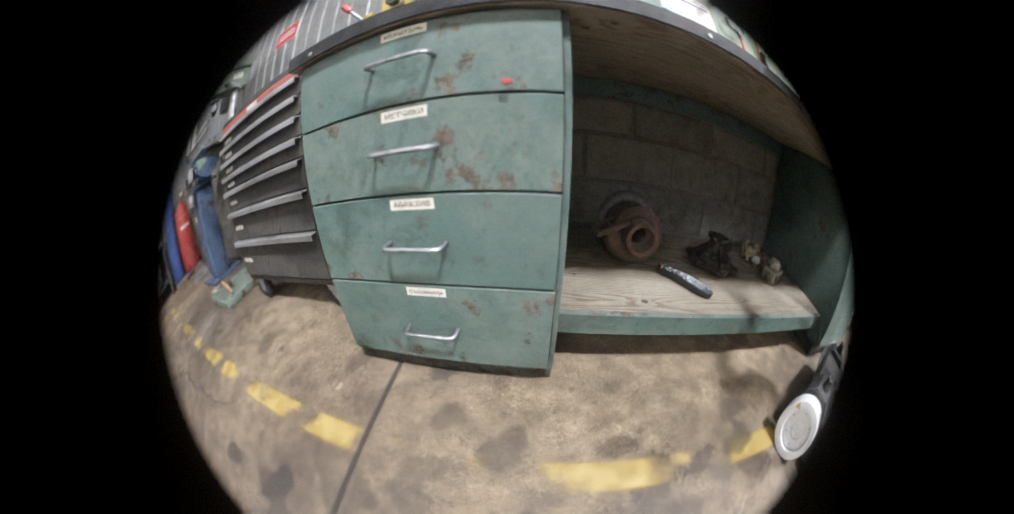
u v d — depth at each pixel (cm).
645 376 70.2
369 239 52.9
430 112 38.6
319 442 50.6
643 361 75.2
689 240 107.3
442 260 53.4
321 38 71.2
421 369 75.7
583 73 75.3
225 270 136.9
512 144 40.4
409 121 39.6
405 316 62.6
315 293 110.2
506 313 58.1
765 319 58.1
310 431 52.7
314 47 27.8
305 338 83.9
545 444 55.6
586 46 45.1
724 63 25.9
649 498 39.7
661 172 98.2
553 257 50.1
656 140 91.4
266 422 50.4
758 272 82.5
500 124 38.9
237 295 101.9
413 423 60.1
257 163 63.8
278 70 77.2
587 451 53.0
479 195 45.7
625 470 47.2
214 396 49.0
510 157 41.6
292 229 77.5
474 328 61.5
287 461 42.5
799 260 70.1
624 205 87.8
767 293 69.0
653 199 105.2
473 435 58.1
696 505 33.8
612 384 69.2
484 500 44.0
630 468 47.4
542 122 37.9
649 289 74.0
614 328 66.6
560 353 80.6
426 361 76.3
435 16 28.1
